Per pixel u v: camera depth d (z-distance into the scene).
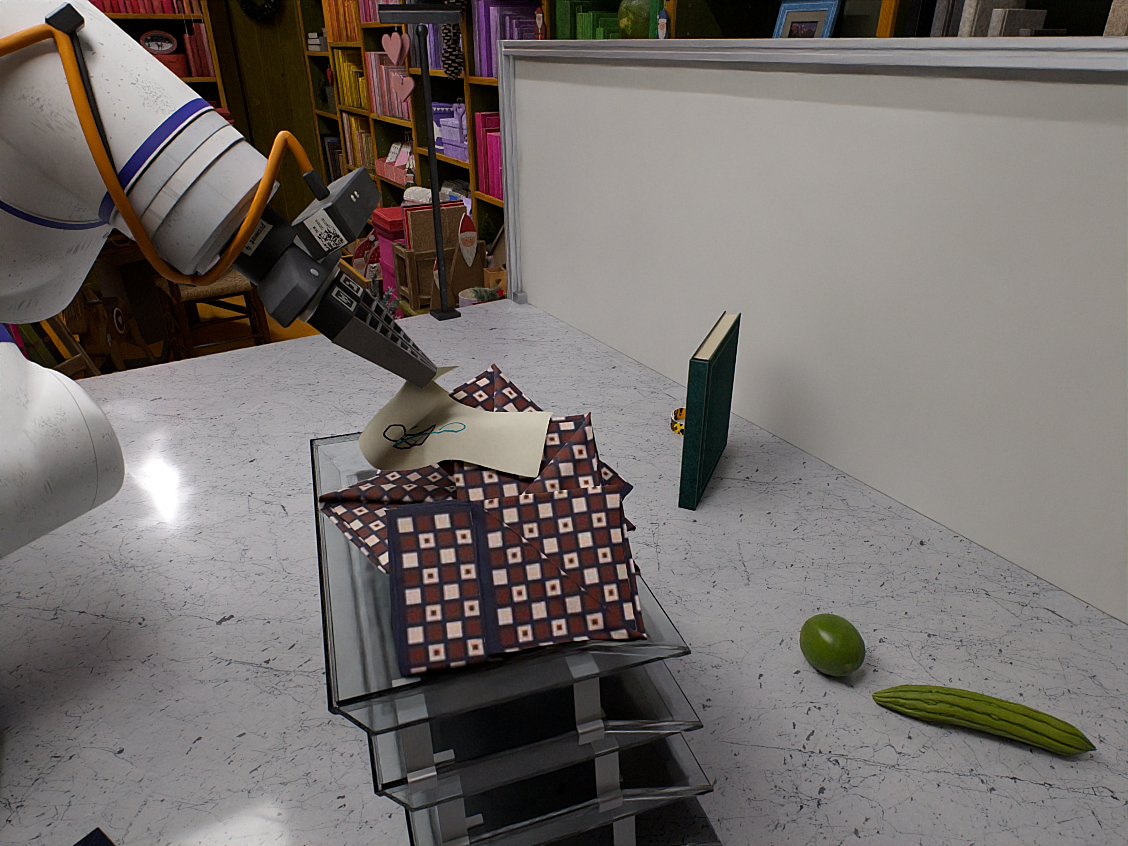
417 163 3.711
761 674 0.808
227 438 1.295
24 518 0.692
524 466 0.566
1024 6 1.342
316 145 5.332
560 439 0.586
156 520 1.073
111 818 0.661
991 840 0.640
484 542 0.520
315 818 0.660
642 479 1.167
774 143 1.138
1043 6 1.446
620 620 0.514
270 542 1.025
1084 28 1.396
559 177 1.677
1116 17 1.113
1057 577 0.930
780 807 0.668
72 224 0.484
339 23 4.382
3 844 0.640
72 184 0.439
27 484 0.686
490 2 2.777
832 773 0.699
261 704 0.774
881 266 1.033
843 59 0.971
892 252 1.014
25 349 2.371
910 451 1.068
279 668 0.819
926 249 0.970
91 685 0.798
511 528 0.532
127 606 0.910
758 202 1.195
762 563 0.979
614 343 1.654
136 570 0.972
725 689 0.789
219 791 0.685
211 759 0.715
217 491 1.142
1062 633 0.861
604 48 1.392
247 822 0.657
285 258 0.482
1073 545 0.904
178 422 1.350
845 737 0.735
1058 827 0.650
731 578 0.952
